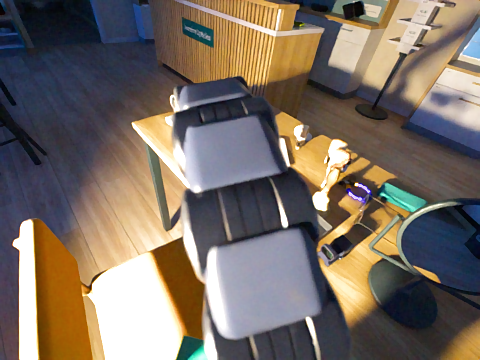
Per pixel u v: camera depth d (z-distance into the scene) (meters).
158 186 1.154
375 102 2.984
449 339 0.477
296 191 0.107
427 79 2.785
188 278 0.783
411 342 0.465
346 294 0.521
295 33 1.876
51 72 2.903
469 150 2.503
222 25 2.143
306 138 0.971
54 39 3.815
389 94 3.144
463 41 2.192
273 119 0.131
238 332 0.096
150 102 2.618
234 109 0.132
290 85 2.255
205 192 0.110
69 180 1.653
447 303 0.531
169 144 0.854
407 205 0.734
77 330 0.470
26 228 0.478
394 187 0.787
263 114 0.131
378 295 0.514
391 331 0.475
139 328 0.665
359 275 0.558
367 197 0.698
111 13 3.787
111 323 0.666
